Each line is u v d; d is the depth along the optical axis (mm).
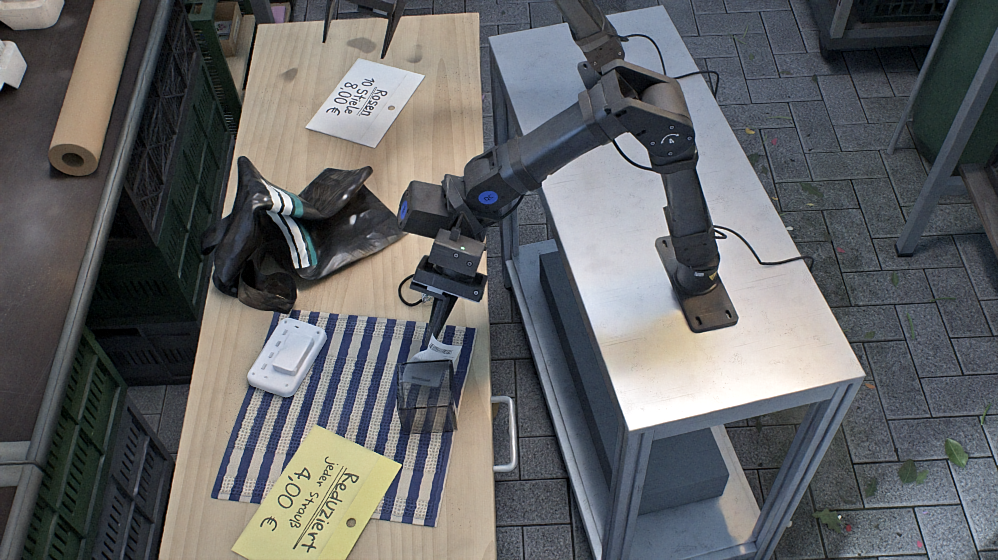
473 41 1910
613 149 1690
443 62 1875
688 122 1172
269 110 1813
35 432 1345
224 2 2703
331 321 1511
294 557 1280
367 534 1299
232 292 1554
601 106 1164
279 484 1342
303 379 1442
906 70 2980
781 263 1520
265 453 1376
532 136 1231
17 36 1887
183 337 2234
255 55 1911
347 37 1933
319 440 1379
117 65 1744
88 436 1575
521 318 2325
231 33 2626
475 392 1425
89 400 1718
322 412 1413
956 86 2443
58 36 1882
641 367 1419
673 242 1375
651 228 1578
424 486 1335
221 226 1634
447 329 1493
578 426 2108
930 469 2174
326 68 1879
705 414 1371
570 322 2154
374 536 1296
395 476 1346
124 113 1739
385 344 1480
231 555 1288
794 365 1410
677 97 1193
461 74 1852
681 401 1382
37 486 1319
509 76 1816
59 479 1477
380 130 1765
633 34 1751
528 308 2305
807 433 1574
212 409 1426
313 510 1317
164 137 2038
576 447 2078
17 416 1364
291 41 1933
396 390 1430
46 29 1897
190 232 2180
